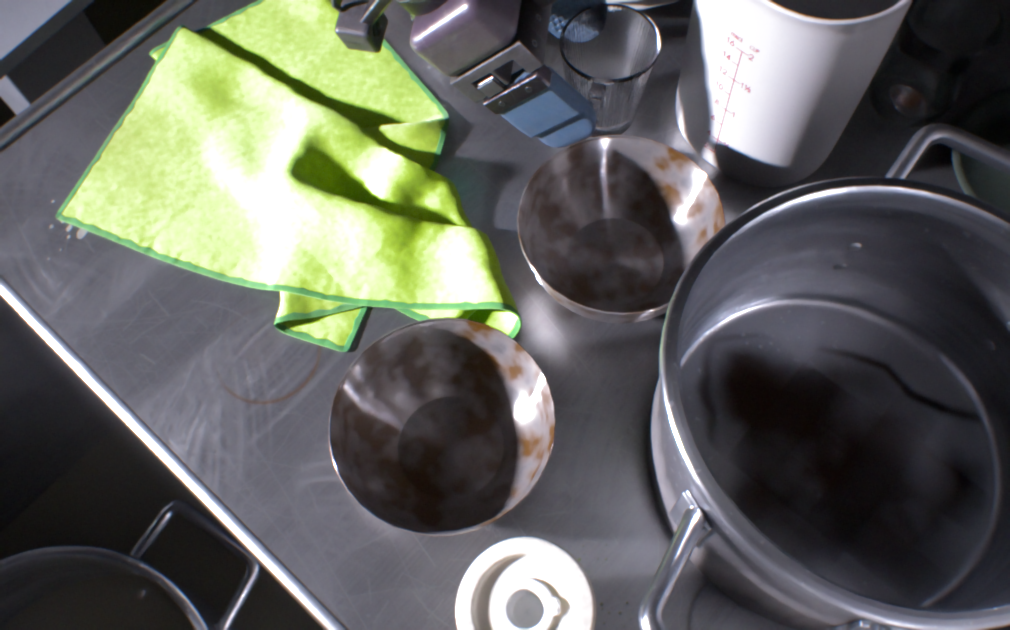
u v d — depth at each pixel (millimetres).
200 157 560
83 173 560
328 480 470
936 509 445
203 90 574
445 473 468
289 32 600
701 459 345
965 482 450
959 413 465
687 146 549
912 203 398
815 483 453
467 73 461
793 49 419
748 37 430
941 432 462
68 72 875
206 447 481
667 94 567
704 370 483
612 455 469
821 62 422
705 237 495
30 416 678
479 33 432
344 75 582
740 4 418
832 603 322
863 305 489
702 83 487
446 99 573
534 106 475
